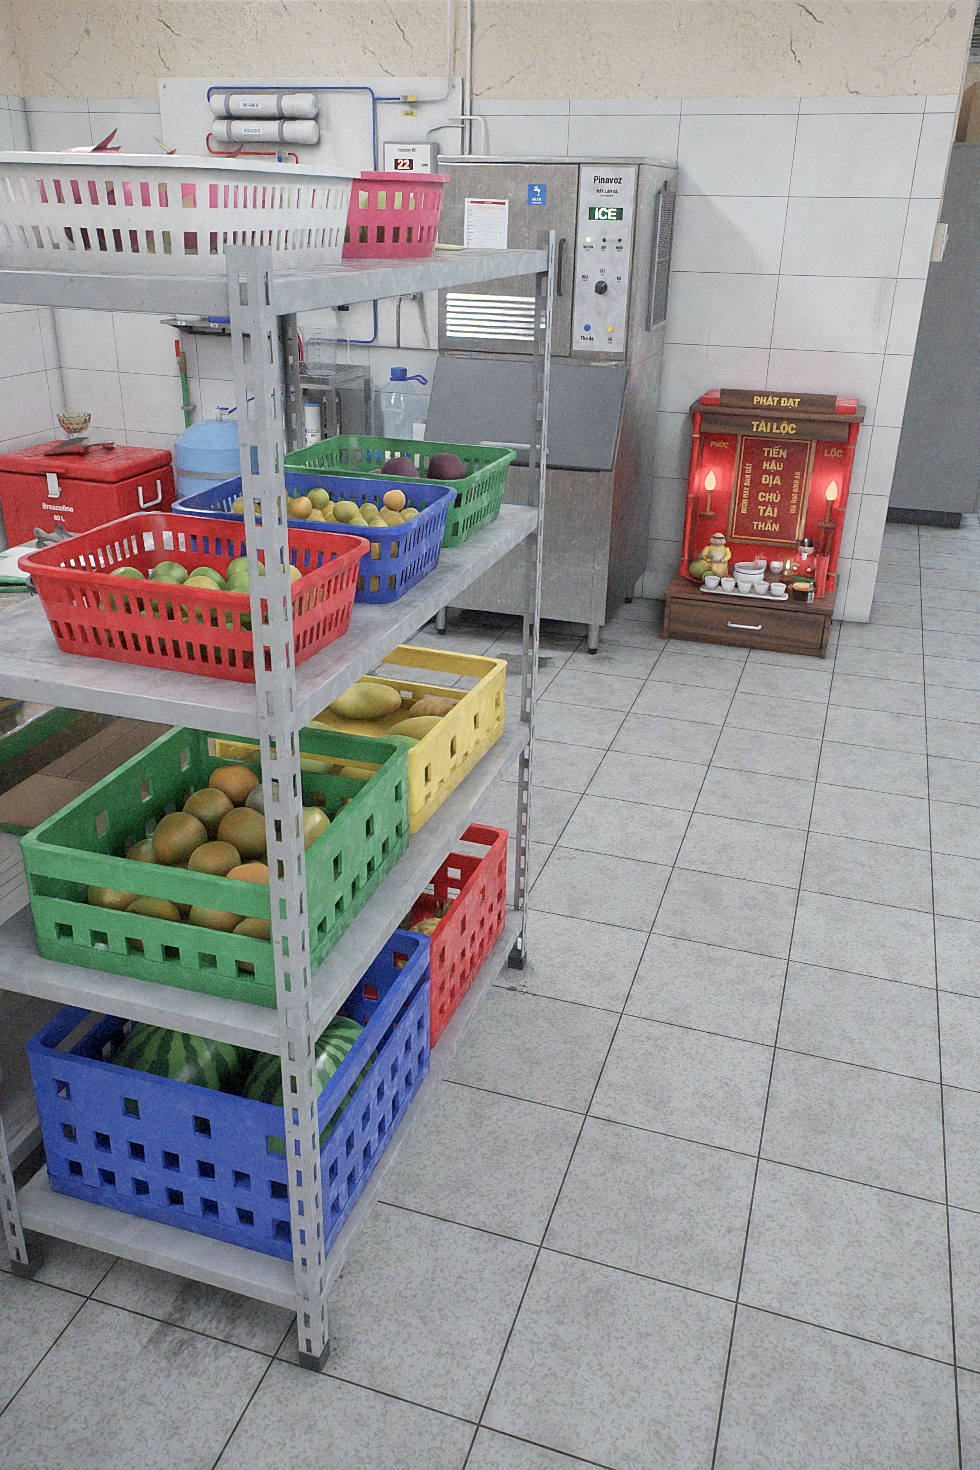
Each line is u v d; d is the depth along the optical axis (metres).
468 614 4.562
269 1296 1.583
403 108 4.342
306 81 4.413
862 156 3.957
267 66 4.452
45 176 1.090
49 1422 1.539
